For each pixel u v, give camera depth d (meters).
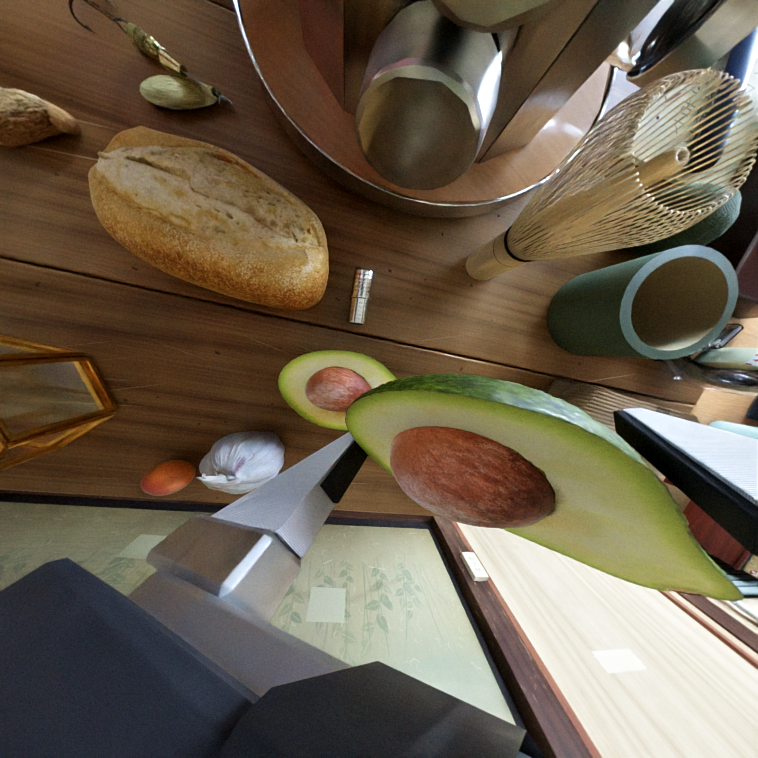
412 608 0.707
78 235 0.128
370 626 0.639
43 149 0.118
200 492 0.171
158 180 0.093
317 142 0.118
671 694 0.600
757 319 1.132
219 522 0.052
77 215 0.126
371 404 0.057
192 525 0.054
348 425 0.069
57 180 0.122
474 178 0.133
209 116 0.125
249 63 0.123
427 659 0.594
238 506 0.058
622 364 0.206
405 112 0.076
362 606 0.684
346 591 0.717
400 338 0.169
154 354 0.146
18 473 0.149
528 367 0.191
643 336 0.180
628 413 0.053
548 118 0.117
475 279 0.168
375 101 0.074
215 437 0.164
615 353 0.159
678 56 0.097
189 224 0.099
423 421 0.053
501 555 0.944
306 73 0.111
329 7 0.084
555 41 0.078
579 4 0.070
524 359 0.189
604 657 0.653
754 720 0.581
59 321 0.135
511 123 0.108
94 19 0.111
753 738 0.548
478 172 0.132
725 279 0.142
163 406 0.154
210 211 0.098
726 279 0.142
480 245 0.163
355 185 0.130
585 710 0.537
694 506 1.154
